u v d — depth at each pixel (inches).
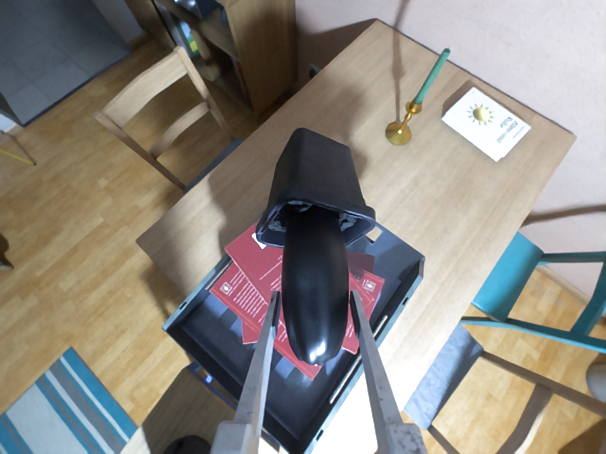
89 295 54.66
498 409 48.34
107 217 59.92
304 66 59.14
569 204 40.44
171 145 65.76
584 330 28.32
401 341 25.08
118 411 48.06
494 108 31.96
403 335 25.24
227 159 31.18
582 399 23.82
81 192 61.84
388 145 31.74
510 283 38.15
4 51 75.46
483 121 31.38
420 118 32.94
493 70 33.79
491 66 33.60
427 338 25.15
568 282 53.05
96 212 60.30
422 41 37.18
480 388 49.38
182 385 25.86
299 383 14.27
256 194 29.78
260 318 12.59
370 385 4.89
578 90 29.47
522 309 53.69
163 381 49.81
